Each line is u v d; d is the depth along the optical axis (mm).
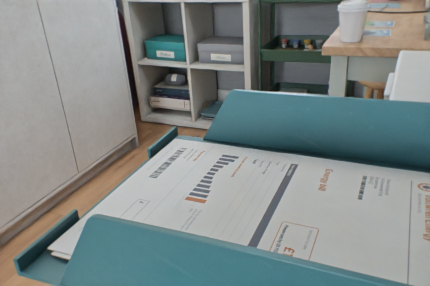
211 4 2585
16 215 1687
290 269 221
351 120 433
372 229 336
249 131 485
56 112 1804
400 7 1613
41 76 1710
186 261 250
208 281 250
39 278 318
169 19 2776
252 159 451
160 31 2750
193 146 489
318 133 452
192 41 2416
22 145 1668
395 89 693
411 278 289
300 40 2425
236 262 234
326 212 359
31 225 1785
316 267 215
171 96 2641
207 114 2555
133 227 256
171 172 437
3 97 1566
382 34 1242
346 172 416
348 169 421
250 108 472
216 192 397
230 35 2647
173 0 2286
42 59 1705
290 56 2142
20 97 1632
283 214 360
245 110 475
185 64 2434
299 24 2448
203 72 2596
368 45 1146
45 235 344
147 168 448
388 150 431
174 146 492
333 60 1210
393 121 417
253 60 2299
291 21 2460
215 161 452
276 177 415
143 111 2690
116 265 277
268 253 226
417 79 730
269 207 370
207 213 368
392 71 1172
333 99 431
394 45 1126
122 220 261
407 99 651
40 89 1714
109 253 275
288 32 2492
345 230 337
